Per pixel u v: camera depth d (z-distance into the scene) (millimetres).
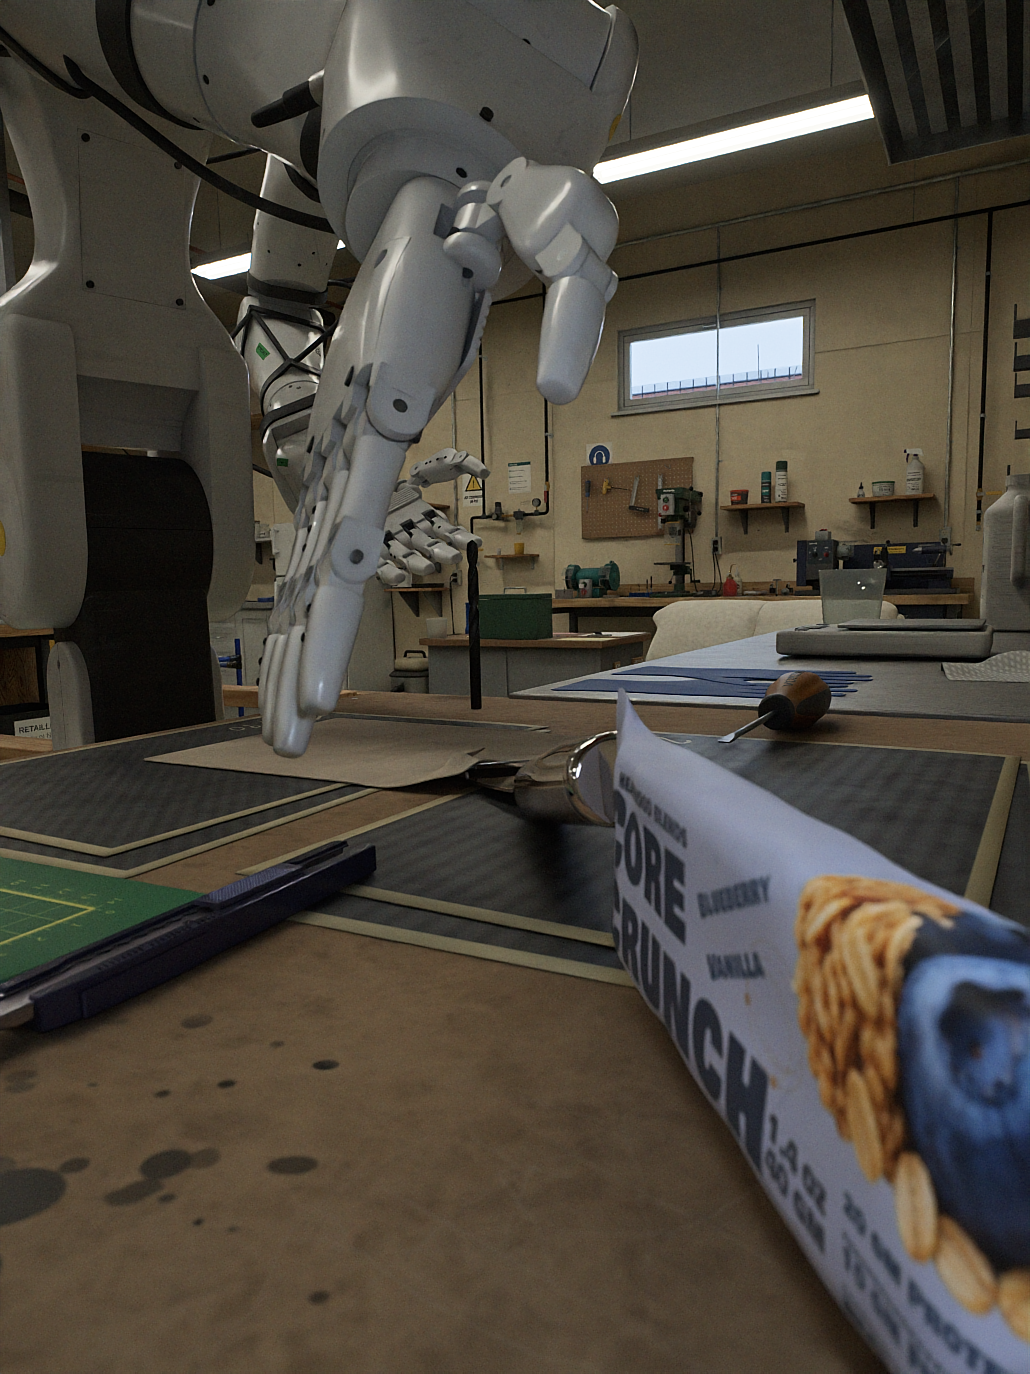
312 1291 112
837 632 974
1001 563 1379
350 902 249
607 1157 137
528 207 230
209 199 5440
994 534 1382
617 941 179
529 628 3801
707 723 555
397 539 717
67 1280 115
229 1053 170
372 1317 108
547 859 283
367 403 236
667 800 145
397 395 238
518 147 283
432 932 227
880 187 4900
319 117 373
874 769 407
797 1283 112
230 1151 140
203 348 810
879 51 1265
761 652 1095
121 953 195
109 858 295
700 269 5399
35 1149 142
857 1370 99
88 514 753
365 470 231
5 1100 156
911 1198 78
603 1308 109
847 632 969
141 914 236
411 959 212
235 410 826
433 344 246
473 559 625
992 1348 70
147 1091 158
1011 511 1365
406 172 280
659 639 2844
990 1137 69
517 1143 141
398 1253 118
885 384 4995
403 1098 154
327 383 284
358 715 614
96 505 758
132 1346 104
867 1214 86
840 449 5142
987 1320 71
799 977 99
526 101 296
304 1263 117
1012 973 73
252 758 457
